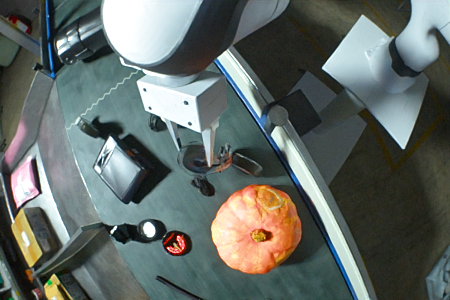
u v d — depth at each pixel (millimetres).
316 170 414
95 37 460
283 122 414
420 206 1206
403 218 1215
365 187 1257
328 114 989
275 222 408
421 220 1196
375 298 380
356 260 394
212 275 505
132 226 526
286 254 414
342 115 881
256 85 432
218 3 84
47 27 622
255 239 391
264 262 406
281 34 1361
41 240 641
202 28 95
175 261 513
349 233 400
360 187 1260
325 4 1361
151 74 245
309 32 1350
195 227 516
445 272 1016
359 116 1277
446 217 1168
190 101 262
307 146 1289
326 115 1015
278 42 1358
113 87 556
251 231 412
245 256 408
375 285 1194
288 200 435
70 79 574
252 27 141
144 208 527
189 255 512
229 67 478
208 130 322
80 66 574
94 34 451
